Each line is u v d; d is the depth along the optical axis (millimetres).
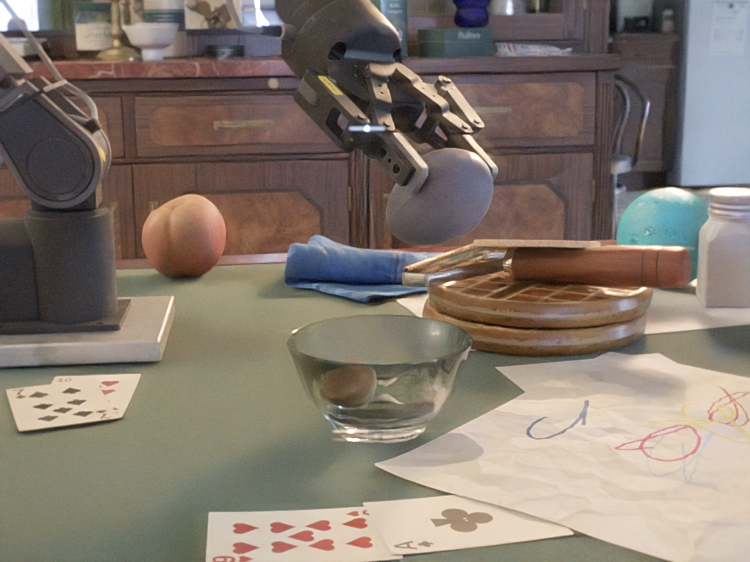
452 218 716
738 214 925
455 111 799
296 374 777
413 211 721
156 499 573
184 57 2641
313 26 771
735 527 534
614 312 819
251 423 681
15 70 798
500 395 728
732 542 518
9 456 633
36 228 818
